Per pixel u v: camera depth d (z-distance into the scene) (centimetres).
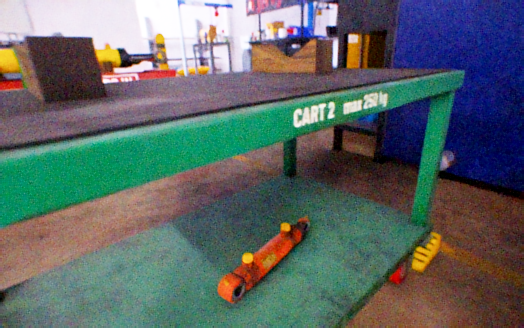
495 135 123.5
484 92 122.7
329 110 34.4
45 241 115.3
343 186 152.8
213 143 24.3
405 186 150.0
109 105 30.6
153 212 134.1
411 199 136.6
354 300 57.5
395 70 68.9
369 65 262.5
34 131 20.0
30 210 16.8
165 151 21.6
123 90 46.2
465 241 105.3
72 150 17.5
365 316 77.0
